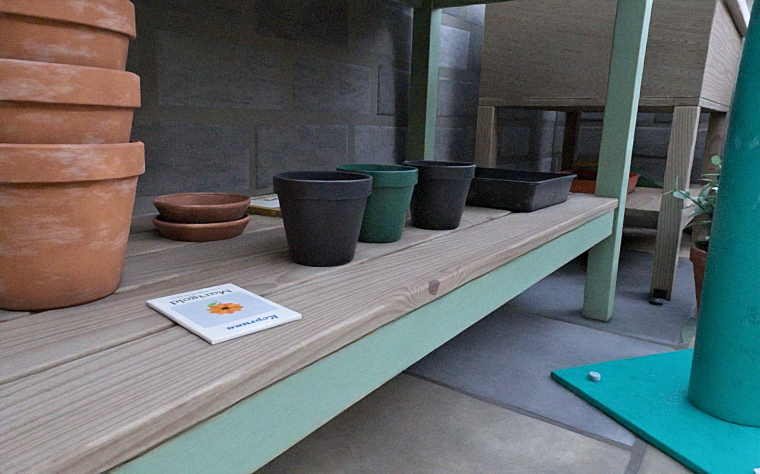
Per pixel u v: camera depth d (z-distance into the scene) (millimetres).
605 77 1445
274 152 1129
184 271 571
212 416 345
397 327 517
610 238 1241
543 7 1507
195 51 952
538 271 847
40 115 408
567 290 1504
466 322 648
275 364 377
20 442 278
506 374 997
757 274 799
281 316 438
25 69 393
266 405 383
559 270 1704
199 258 623
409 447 770
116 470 295
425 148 1478
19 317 445
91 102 423
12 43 396
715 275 839
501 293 730
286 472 709
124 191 470
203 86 973
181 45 928
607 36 1429
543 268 865
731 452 771
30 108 404
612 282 1265
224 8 989
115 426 291
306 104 1192
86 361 364
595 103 1467
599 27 1437
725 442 794
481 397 917
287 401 401
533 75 1547
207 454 345
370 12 1331
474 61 1822
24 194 413
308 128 1205
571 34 1477
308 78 1187
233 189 1059
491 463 740
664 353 1083
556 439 801
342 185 567
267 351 383
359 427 812
